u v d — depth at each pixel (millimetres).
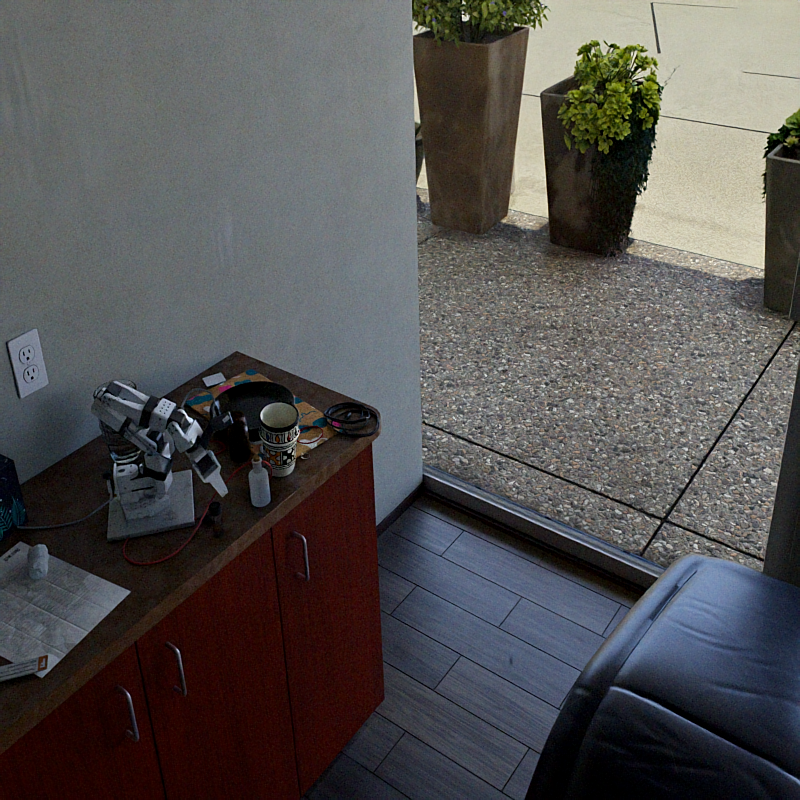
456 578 3008
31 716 1447
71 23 1792
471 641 2779
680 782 1511
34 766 1508
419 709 2575
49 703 1472
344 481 2072
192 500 1855
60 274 1901
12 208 1778
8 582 1686
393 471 3186
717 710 1614
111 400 1729
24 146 1770
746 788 1487
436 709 2574
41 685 1483
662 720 1599
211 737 1882
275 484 1909
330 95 2468
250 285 2379
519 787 2361
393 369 3037
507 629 2815
